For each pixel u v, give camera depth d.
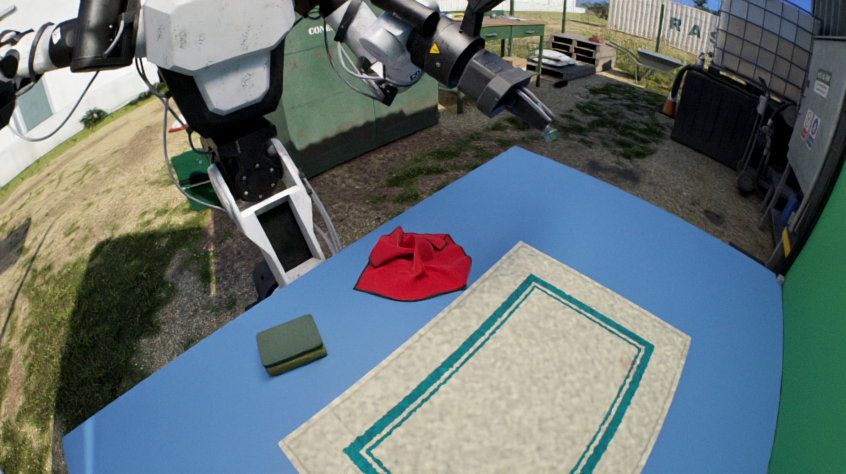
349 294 0.576
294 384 0.447
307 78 1.959
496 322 0.515
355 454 0.369
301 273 0.694
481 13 0.385
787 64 1.556
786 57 1.530
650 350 0.445
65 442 0.305
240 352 0.486
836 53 0.556
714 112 2.370
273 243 0.708
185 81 0.448
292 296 0.575
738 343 0.421
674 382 0.395
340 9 0.581
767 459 0.251
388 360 0.473
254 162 0.646
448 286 0.580
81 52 0.307
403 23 0.418
